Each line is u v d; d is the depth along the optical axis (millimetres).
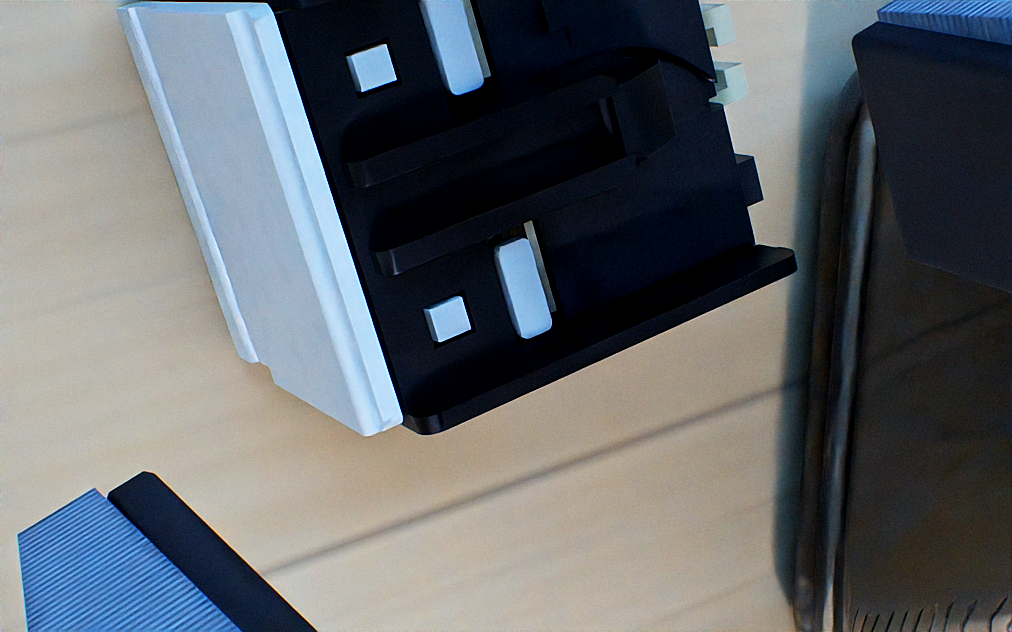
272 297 105
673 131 105
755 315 147
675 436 145
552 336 103
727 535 149
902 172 76
